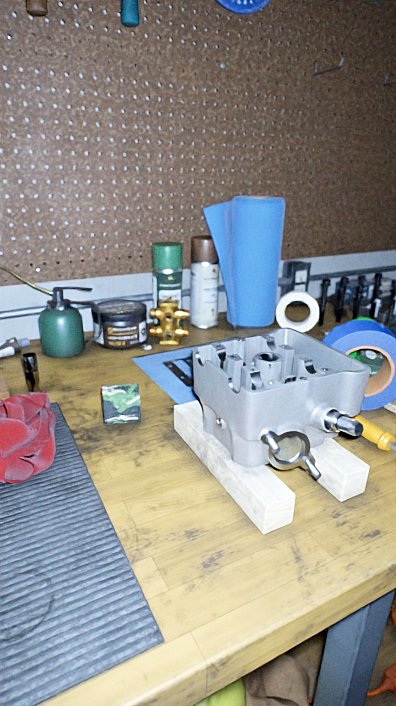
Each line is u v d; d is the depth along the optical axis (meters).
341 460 0.506
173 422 0.643
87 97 0.809
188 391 0.730
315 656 1.047
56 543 0.430
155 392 0.726
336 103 1.061
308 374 0.504
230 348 0.561
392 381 0.661
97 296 0.977
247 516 0.474
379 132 1.152
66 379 0.762
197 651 0.342
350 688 0.590
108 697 0.311
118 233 0.926
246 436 0.457
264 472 0.483
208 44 0.875
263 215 0.930
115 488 0.510
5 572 0.400
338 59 1.021
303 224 1.144
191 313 1.020
